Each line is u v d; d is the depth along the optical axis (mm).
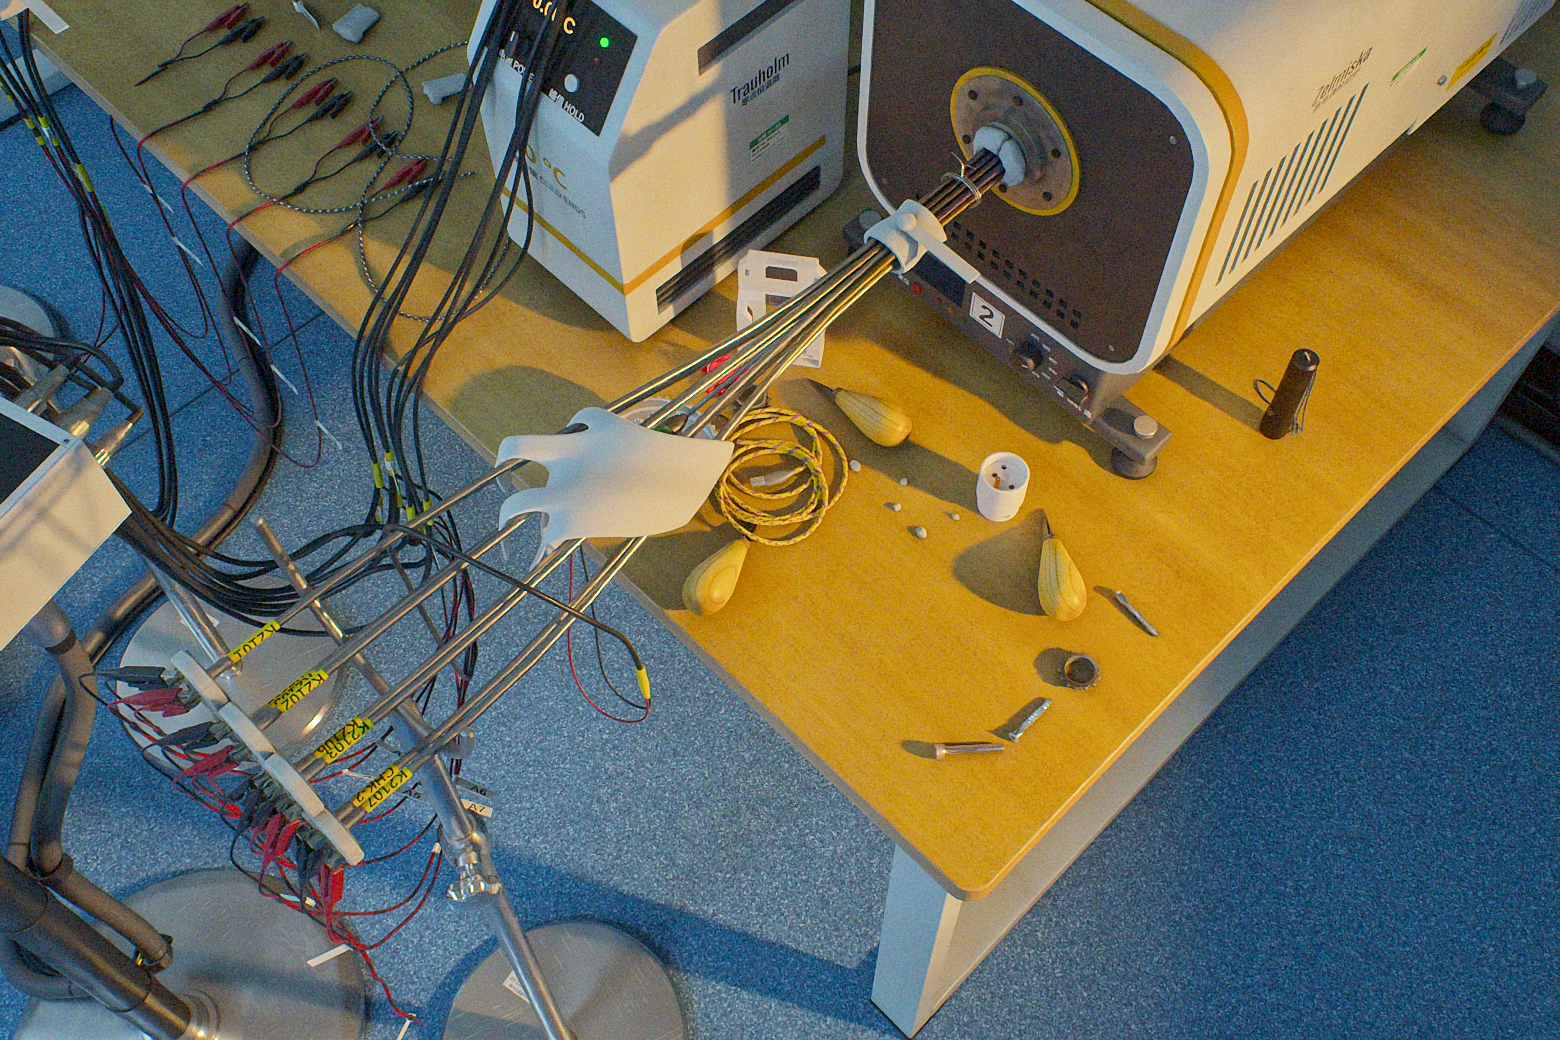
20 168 2735
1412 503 2372
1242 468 1535
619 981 2039
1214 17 1185
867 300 1634
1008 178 1306
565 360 1595
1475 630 2318
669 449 1142
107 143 2764
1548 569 2368
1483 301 1632
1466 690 2272
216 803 2185
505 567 2363
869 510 1511
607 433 1143
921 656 1435
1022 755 1389
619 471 1126
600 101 1354
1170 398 1574
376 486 1763
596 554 1496
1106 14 1186
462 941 2092
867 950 2086
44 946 1613
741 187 1545
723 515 1507
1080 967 2078
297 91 1771
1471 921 2113
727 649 1438
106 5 1830
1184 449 1545
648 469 1132
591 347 1603
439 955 2083
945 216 1275
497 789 2193
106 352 2551
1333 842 2162
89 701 1511
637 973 2044
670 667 2283
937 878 1355
